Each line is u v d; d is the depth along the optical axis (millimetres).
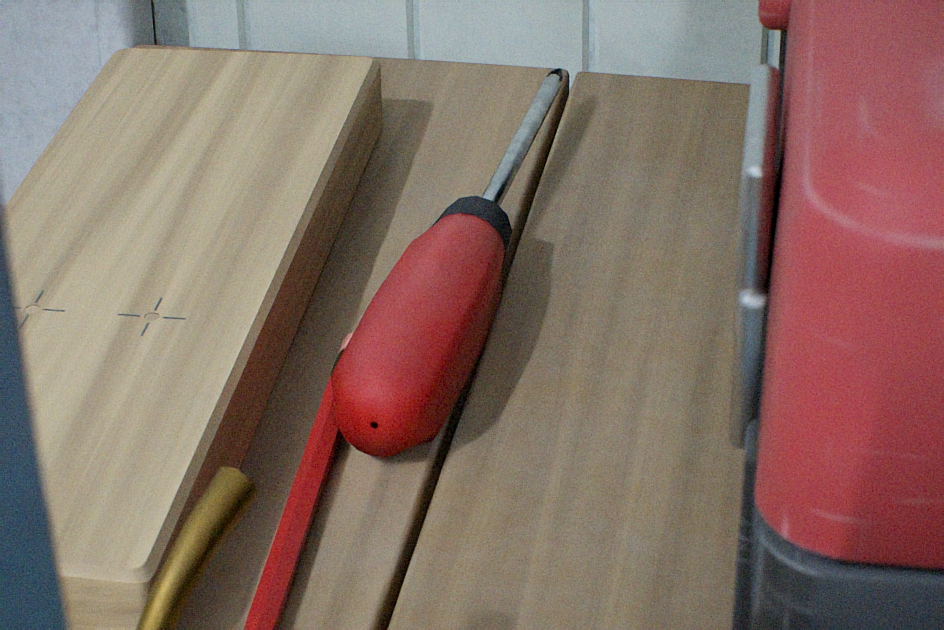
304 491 483
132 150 590
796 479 267
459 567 470
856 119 258
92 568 431
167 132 599
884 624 273
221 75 631
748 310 325
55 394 485
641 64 709
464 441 511
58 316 515
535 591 462
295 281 545
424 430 497
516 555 473
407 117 661
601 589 462
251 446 510
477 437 513
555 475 499
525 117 621
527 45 713
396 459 505
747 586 329
